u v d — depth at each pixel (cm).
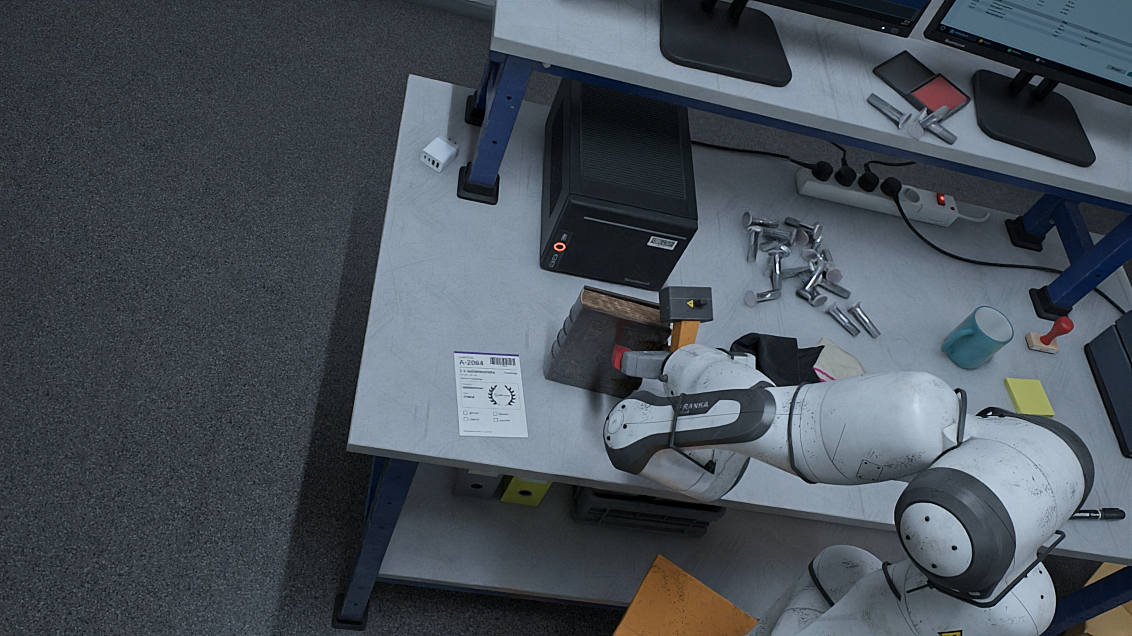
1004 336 176.2
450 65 316.5
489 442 142.7
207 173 263.5
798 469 99.7
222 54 290.8
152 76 278.1
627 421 113.4
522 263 164.4
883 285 186.5
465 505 195.5
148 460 213.4
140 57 281.0
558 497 202.4
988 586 82.8
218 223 255.0
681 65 148.5
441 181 170.1
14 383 214.9
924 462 89.9
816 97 153.6
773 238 185.5
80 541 199.6
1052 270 203.0
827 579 111.4
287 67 295.3
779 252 177.6
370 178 278.8
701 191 187.5
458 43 324.0
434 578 185.0
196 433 220.1
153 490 209.9
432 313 153.2
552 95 322.0
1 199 241.0
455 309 154.9
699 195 186.7
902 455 90.0
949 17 150.3
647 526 201.7
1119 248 178.2
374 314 150.1
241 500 214.0
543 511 199.5
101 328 228.4
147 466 212.6
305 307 247.5
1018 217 206.2
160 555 202.5
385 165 283.3
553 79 326.9
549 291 162.5
